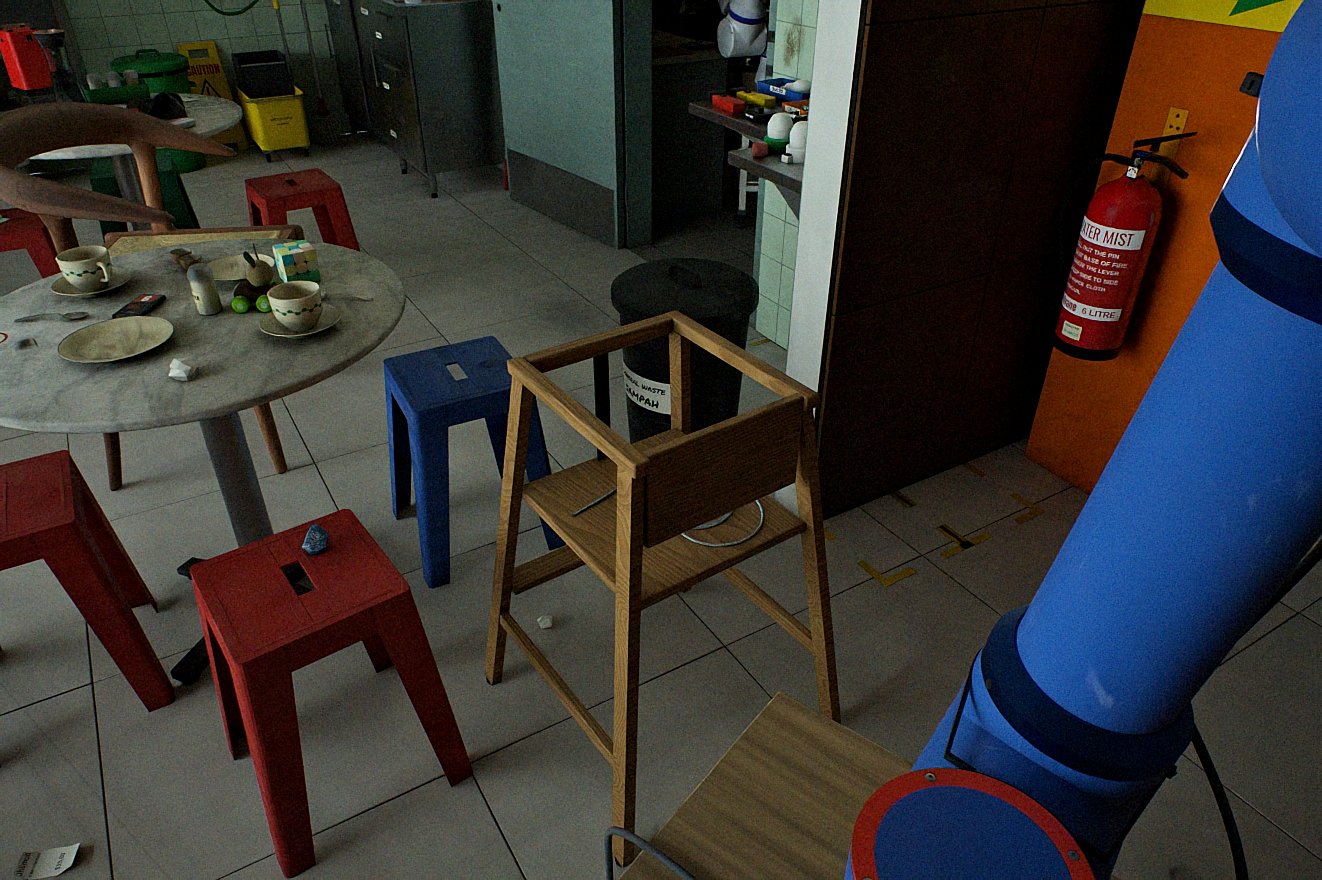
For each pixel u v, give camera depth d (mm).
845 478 2332
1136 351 2233
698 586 2156
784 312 3146
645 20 3563
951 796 474
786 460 1437
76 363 1525
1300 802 1666
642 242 4045
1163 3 1947
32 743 1766
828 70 1824
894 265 2050
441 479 2037
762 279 3203
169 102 2927
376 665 1909
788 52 2756
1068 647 468
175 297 1756
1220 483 382
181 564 2216
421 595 2125
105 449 2409
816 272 2034
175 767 1721
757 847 679
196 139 2577
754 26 3812
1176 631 427
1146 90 2034
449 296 3584
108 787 1683
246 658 1339
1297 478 367
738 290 2205
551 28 3816
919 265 2095
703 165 4276
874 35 1719
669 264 2343
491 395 2011
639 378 2270
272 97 4945
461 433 2728
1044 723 484
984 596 2130
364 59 5002
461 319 3406
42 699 1859
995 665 514
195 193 4674
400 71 4377
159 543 2283
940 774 485
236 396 1434
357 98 5295
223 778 1700
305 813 1502
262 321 1620
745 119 2486
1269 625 2054
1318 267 320
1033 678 495
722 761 744
